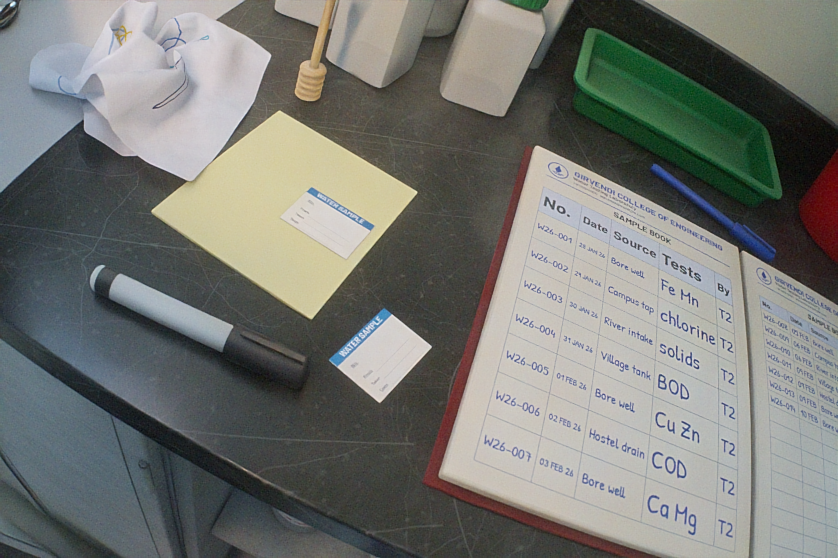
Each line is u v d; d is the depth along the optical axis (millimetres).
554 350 373
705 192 566
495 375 349
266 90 461
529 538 305
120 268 329
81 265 322
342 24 476
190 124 411
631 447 345
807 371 437
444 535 293
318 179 415
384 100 496
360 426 318
